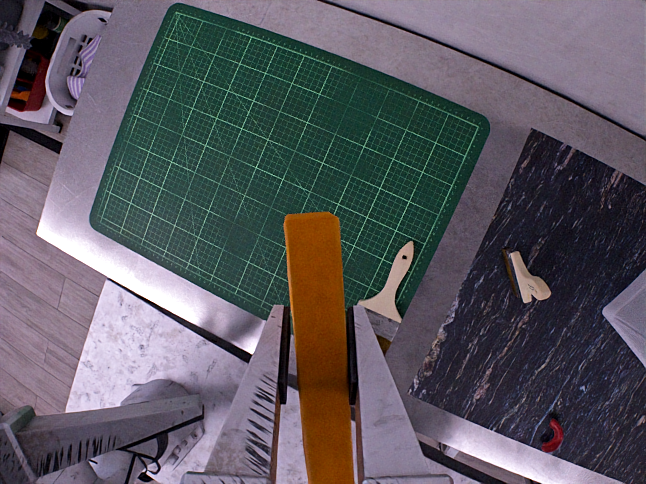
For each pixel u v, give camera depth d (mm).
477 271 698
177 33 756
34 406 2134
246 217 761
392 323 716
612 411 672
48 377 2089
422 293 719
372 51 698
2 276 2093
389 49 693
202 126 762
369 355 143
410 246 702
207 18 743
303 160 734
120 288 915
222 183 764
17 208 2036
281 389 140
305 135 729
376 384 134
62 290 2015
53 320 2044
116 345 931
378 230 721
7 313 2109
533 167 667
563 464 696
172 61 762
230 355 879
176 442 827
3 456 128
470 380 715
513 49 584
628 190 639
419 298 721
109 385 945
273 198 749
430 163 696
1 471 127
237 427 122
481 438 721
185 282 797
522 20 490
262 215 755
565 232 666
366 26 696
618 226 648
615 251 652
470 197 691
